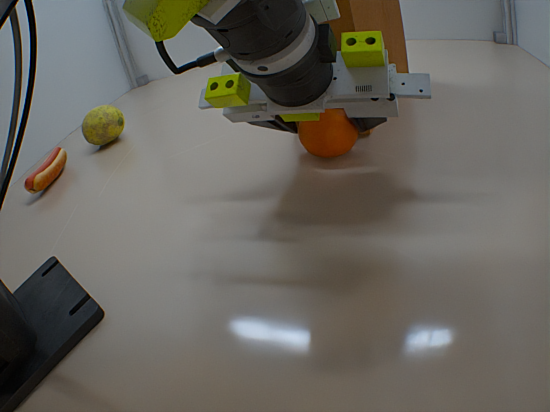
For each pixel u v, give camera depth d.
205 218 0.314
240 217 0.303
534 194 0.238
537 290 0.171
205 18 0.146
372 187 0.296
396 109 0.256
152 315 0.231
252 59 0.194
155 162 0.445
